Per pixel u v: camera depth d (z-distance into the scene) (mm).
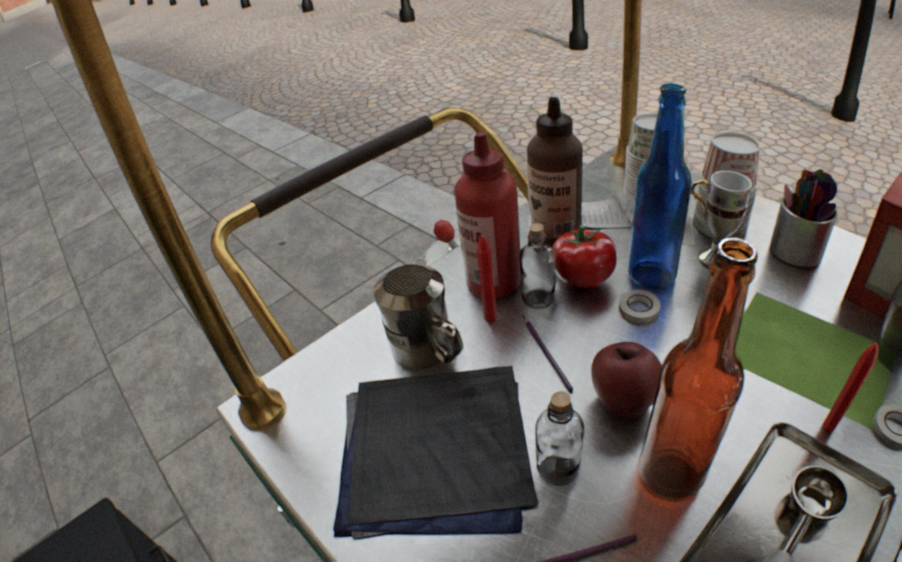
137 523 1429
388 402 541
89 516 1051
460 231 608
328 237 2471
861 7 2544
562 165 624
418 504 452
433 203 2594
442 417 521
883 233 507
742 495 419
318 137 3377
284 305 2135
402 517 444
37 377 1949
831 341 536
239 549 1360
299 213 2668
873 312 556
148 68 5909
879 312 550
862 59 2710
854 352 520
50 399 1846
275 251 2435
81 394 1856
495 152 567
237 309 2148
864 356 395
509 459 478
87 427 1727
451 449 492
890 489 388
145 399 1812
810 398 486
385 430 516
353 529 440
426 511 447
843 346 528
